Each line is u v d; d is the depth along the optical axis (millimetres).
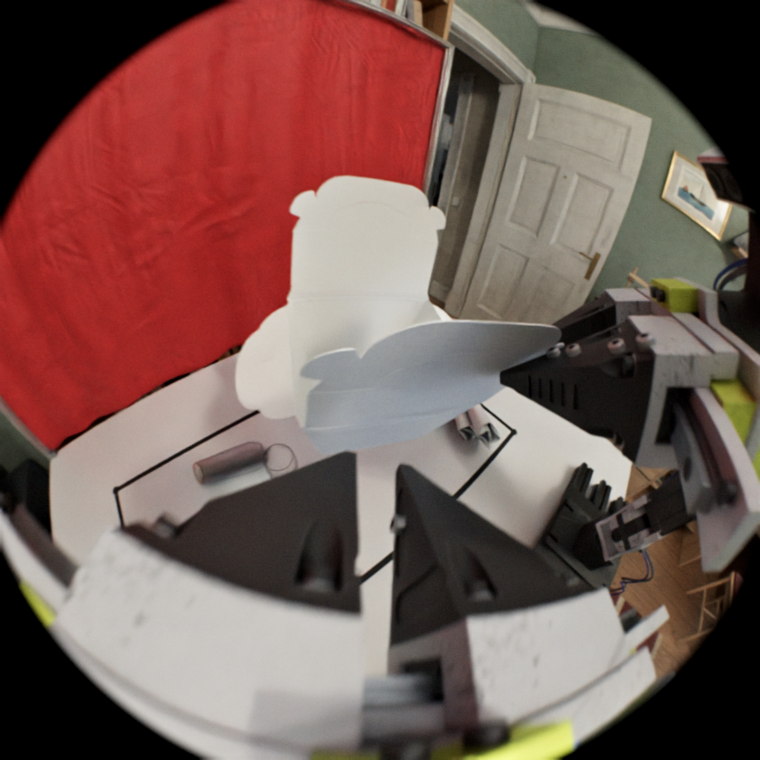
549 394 92
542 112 937
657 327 57
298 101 356
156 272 420
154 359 541
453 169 1832
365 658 274
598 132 764
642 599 733
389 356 84
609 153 804
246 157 396
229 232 493
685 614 501
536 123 1028
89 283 309
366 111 464
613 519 294
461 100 1355
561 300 1609
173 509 387
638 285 1196
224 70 206
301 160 483
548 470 556
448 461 555
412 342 79
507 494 508
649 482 1033
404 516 73
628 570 898
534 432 636
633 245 1102
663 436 51
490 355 102
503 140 1290
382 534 433
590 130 795
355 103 430
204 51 145
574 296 1505
